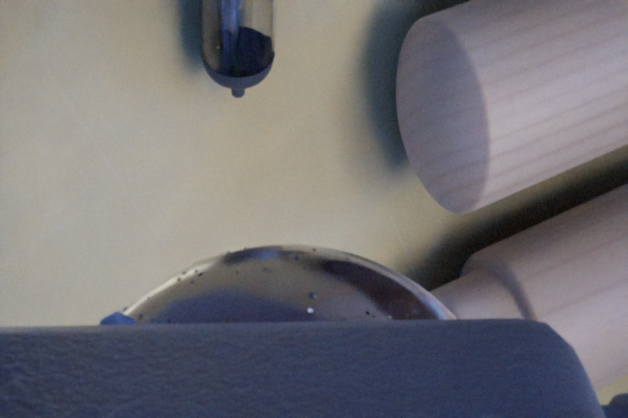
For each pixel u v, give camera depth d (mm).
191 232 322
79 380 57
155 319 124
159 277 321
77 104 297
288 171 332
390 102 343
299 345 60
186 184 318
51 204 300
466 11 322
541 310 342
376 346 60
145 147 309
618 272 354
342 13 328
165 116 310
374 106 341
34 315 306
